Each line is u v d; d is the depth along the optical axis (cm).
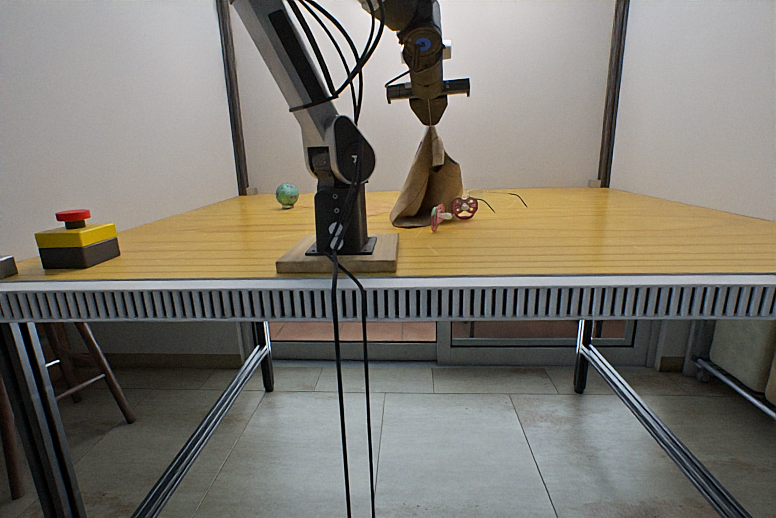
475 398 149.0
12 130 58.7
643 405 110.0
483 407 143.7
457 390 154.2
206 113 116.0
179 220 91.5
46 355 164.6
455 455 121.7
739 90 79.2
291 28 43.7
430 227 75.1
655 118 105.7
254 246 64.4
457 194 80.8
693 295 43.8
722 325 143.5
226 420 140.5
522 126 130.1
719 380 155.4
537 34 122.8
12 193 58.6
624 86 120.4
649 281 44.2
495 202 104.4
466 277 47.4
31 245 61.4
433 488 110.2
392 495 108.3
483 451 122.9
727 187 82.5
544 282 44.9
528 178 134.4
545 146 131.4
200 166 112.4
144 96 88.3
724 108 82.9
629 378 158.1
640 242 60.0
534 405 143.8
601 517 100.3
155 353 174.3
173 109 99.4
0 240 56.8
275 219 88.6
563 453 121.1
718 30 84.3
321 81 47.1
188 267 53.8
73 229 55.6
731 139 81.3
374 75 128.4
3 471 121.4
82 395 157.7
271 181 139.2
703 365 148.9
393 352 175.3
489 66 125.9
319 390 156.8
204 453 125.3
